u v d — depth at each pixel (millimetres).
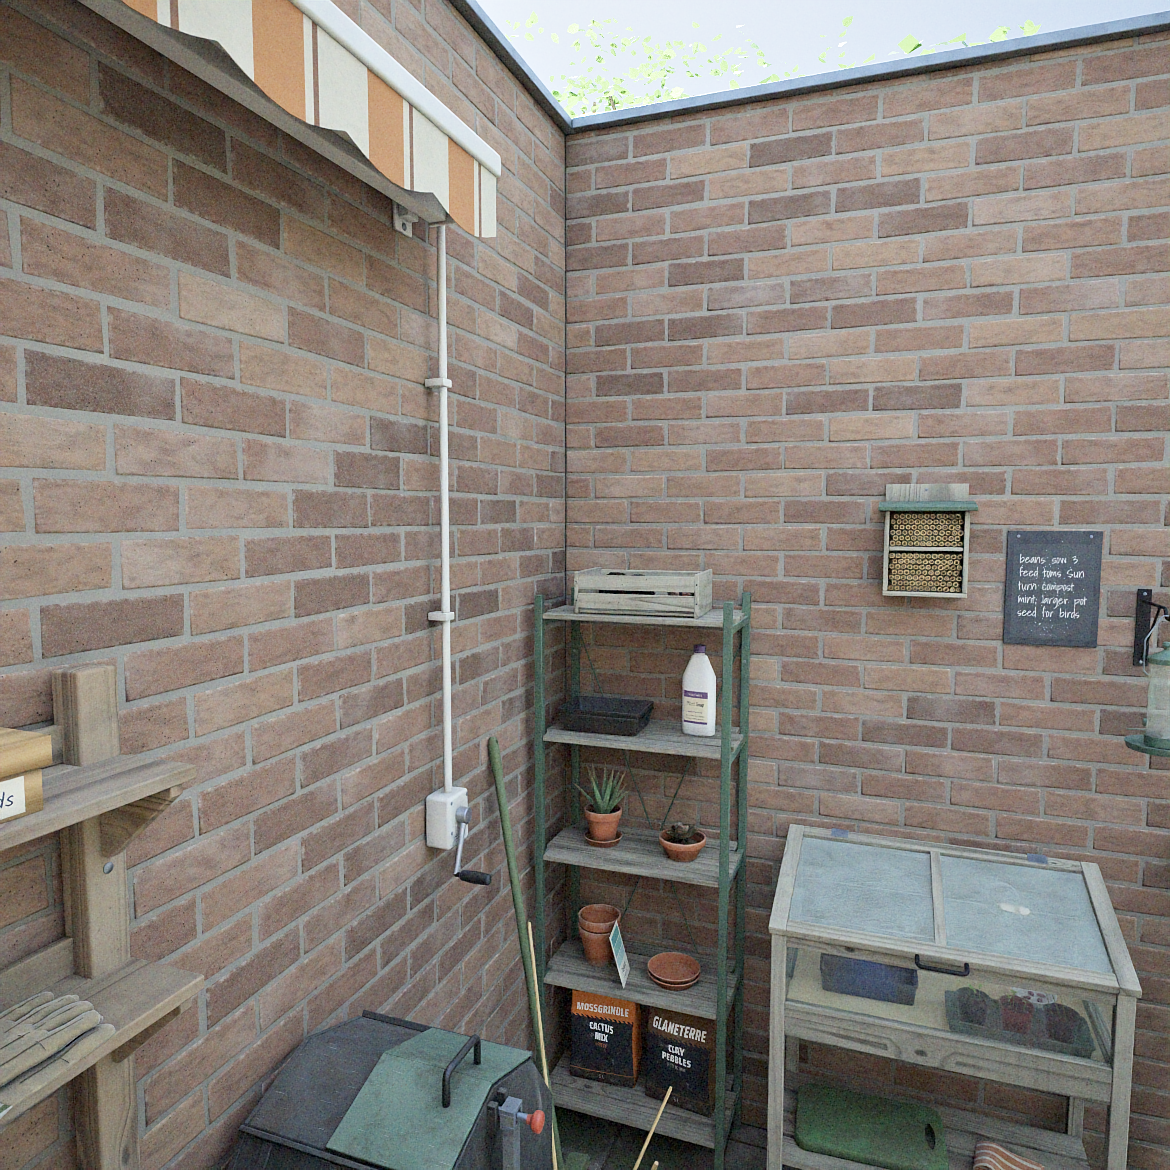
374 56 1233
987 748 2178
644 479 2451
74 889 992
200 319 1192
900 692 2247
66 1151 1036
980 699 2178
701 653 2283
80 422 1025
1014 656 2139
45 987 968
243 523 1286
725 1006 2166
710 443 2375
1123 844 2085
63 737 978
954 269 2117
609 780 2371
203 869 1229
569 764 2613
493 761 2086
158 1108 1166
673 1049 2325
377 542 1622
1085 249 2016
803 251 2245
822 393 2255
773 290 2279
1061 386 2056
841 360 2230
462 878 1783
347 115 1191
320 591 1463
